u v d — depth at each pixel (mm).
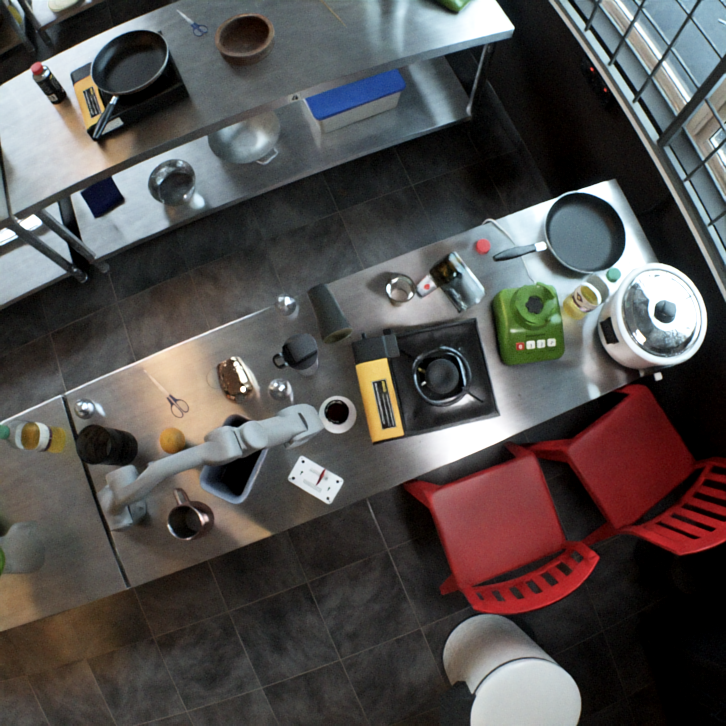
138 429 1693
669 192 1713
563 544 1962
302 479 1648
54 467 1675
